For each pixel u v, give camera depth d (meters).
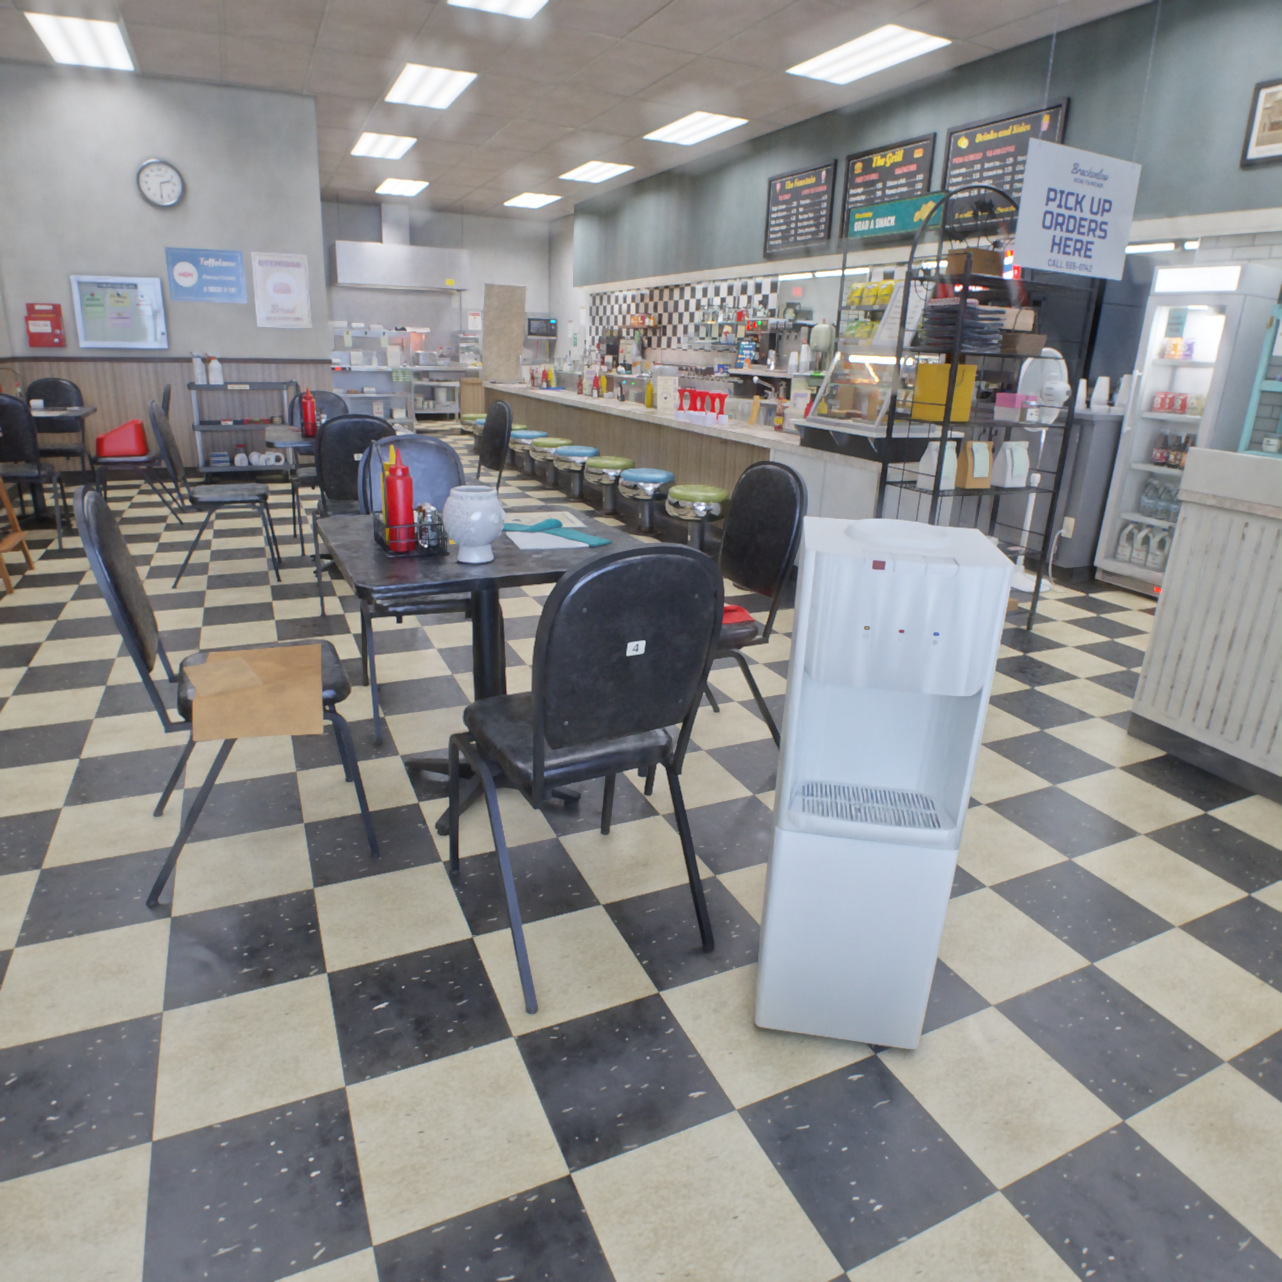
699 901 1.798
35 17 5.038
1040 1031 1.592
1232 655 2.556
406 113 7.307
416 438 2.873
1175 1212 1.235
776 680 3.290
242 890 1.911
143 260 6.667
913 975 1.470
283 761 2.505
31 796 2.245
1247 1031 1.595
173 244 6.721
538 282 13.854
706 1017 1.605
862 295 6.408
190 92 6.435
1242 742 2.553
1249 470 2.439
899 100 6.049
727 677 3.300
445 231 12.994
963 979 1.726
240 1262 1.121
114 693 2.917
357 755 2.563
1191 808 2.436
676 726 2.854
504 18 5.055
